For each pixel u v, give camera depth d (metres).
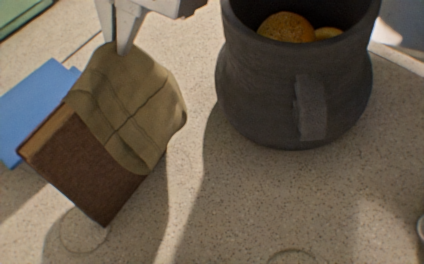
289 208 0.486
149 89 0.399
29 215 0.515
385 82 0.561
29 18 0.683
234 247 0.469
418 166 0.496
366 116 0.537
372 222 0.468
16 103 0.536
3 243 0.499
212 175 0.517
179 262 0.467
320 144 0.481
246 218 0.485
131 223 0.496
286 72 0.391
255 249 0.466
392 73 0.567
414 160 0.500
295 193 0.494
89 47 0.649
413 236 0.456
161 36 0.645
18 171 0.548
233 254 0.465
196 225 0.487
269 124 0.458
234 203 0.496
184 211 0.497
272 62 0.384
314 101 0.378
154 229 0.489
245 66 0.417
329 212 0.478
